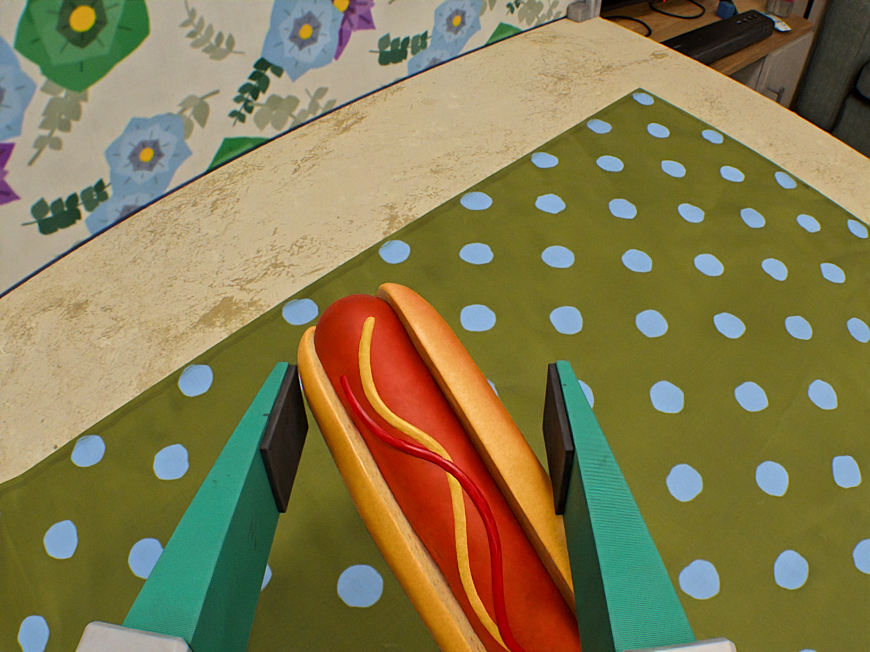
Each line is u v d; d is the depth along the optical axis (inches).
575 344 13.42
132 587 9.66
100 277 14.60
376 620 9.61
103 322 13.64
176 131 15.61
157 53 13.73
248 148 17.82
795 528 10.51
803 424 12.03
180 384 12.56
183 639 3.36
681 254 15.32
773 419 12.14
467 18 20.91
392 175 17.19
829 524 10.50
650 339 13.53
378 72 19.66
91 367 12.79
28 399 12.14
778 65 51.59
